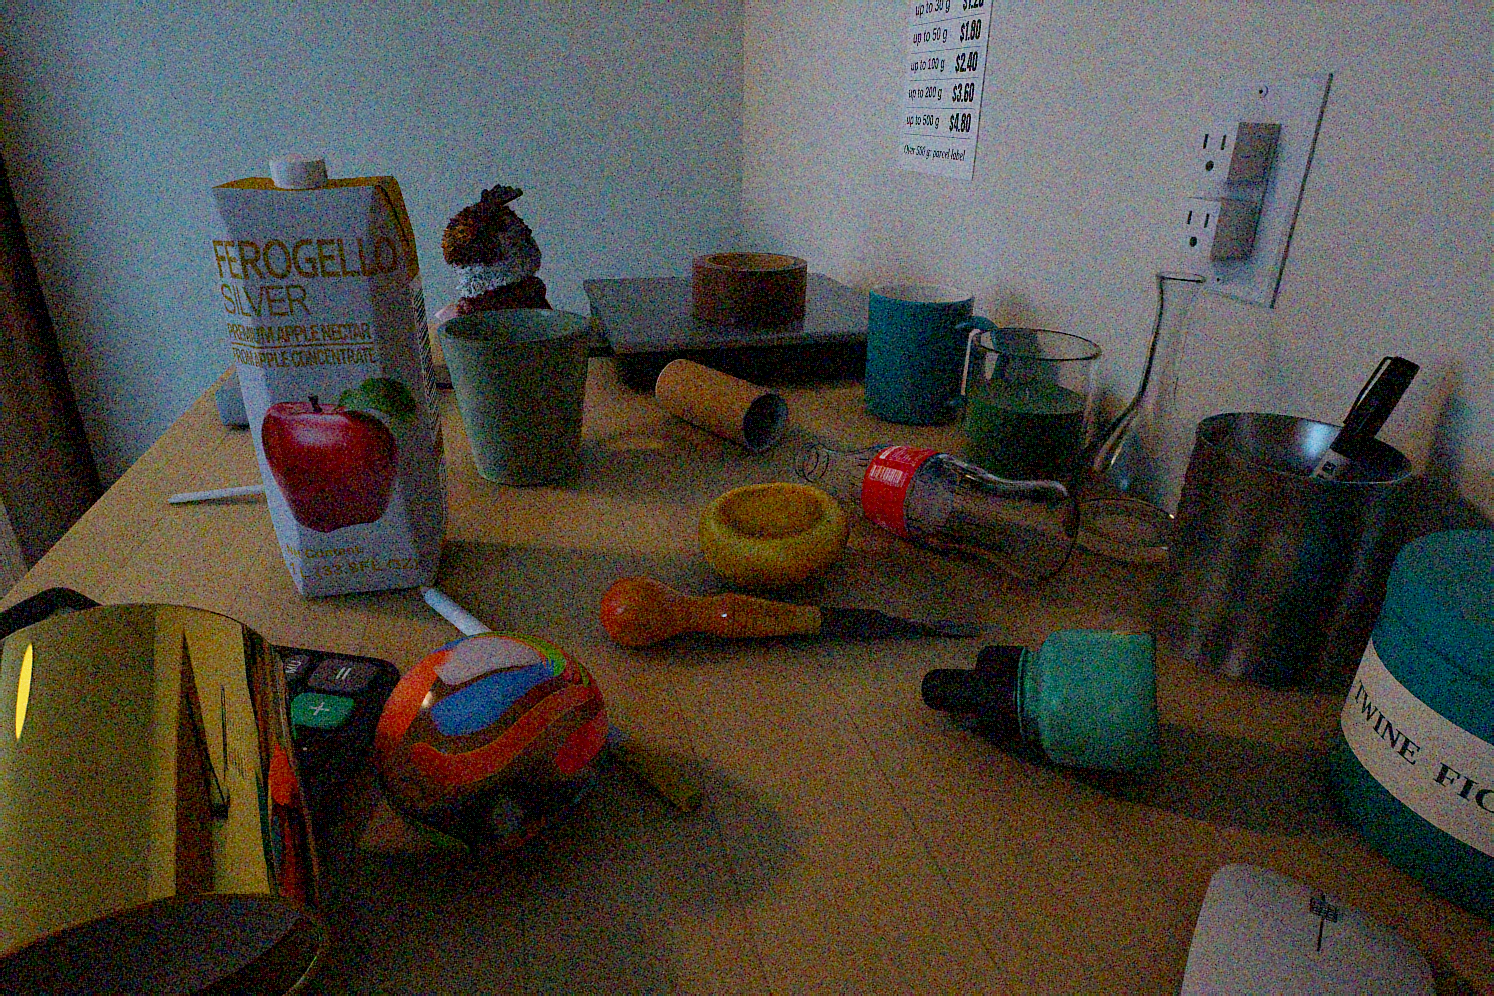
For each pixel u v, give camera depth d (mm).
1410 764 262
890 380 643
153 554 445
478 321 551
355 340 358
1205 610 365
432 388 409
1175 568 381
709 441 613
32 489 1163
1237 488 342
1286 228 425
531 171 1307
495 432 515
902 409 647
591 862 270
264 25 1139
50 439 1221
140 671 203
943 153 755
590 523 490
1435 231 357
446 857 270
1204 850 279
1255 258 443
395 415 377
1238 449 399
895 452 469
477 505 508
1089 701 287
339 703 317
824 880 266
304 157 344
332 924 246
